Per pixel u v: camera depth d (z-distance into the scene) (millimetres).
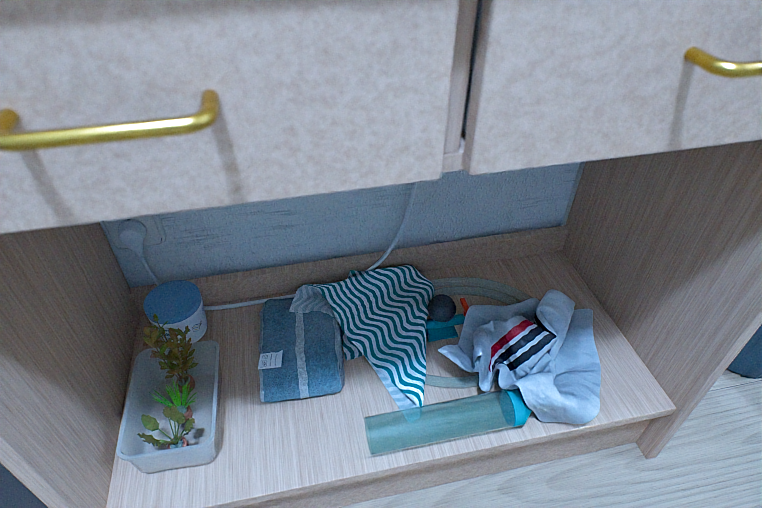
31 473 483
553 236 939
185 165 297
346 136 307
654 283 732
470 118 330
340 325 803
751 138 378
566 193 923
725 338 621
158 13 242
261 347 758
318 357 736
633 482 782
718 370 646
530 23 284
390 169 329
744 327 592
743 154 561
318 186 326
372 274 864
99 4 235
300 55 269
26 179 283
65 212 301
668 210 684
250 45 261
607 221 819
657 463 804
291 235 855
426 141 321
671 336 713
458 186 860
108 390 684
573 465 802
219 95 274
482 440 687
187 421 651
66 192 293
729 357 628
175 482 647
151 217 761
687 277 668
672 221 680
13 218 297
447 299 781
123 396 734
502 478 787
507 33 285
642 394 739
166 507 624
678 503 759
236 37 257
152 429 642
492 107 314
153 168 294
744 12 307
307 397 728
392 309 827
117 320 754
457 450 677
